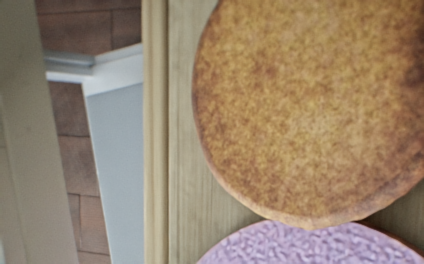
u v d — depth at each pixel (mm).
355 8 171
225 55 193
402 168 169
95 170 1408
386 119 169
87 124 1396
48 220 341
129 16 1294
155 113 227
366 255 192
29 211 330
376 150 172
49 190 342
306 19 178
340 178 178
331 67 176
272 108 187
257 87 188
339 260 196
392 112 168
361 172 174
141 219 1055
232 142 195
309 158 182
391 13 166
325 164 180
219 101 196
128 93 1022
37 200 335
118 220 1079
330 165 179
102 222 1425
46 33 1406
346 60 174
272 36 184
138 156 1035
